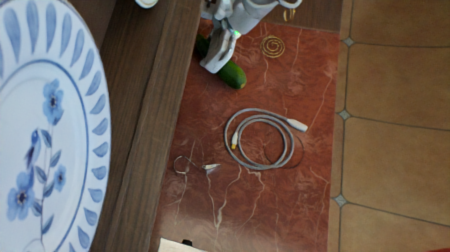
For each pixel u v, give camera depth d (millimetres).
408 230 1691
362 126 1893
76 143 327
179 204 884
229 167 909
